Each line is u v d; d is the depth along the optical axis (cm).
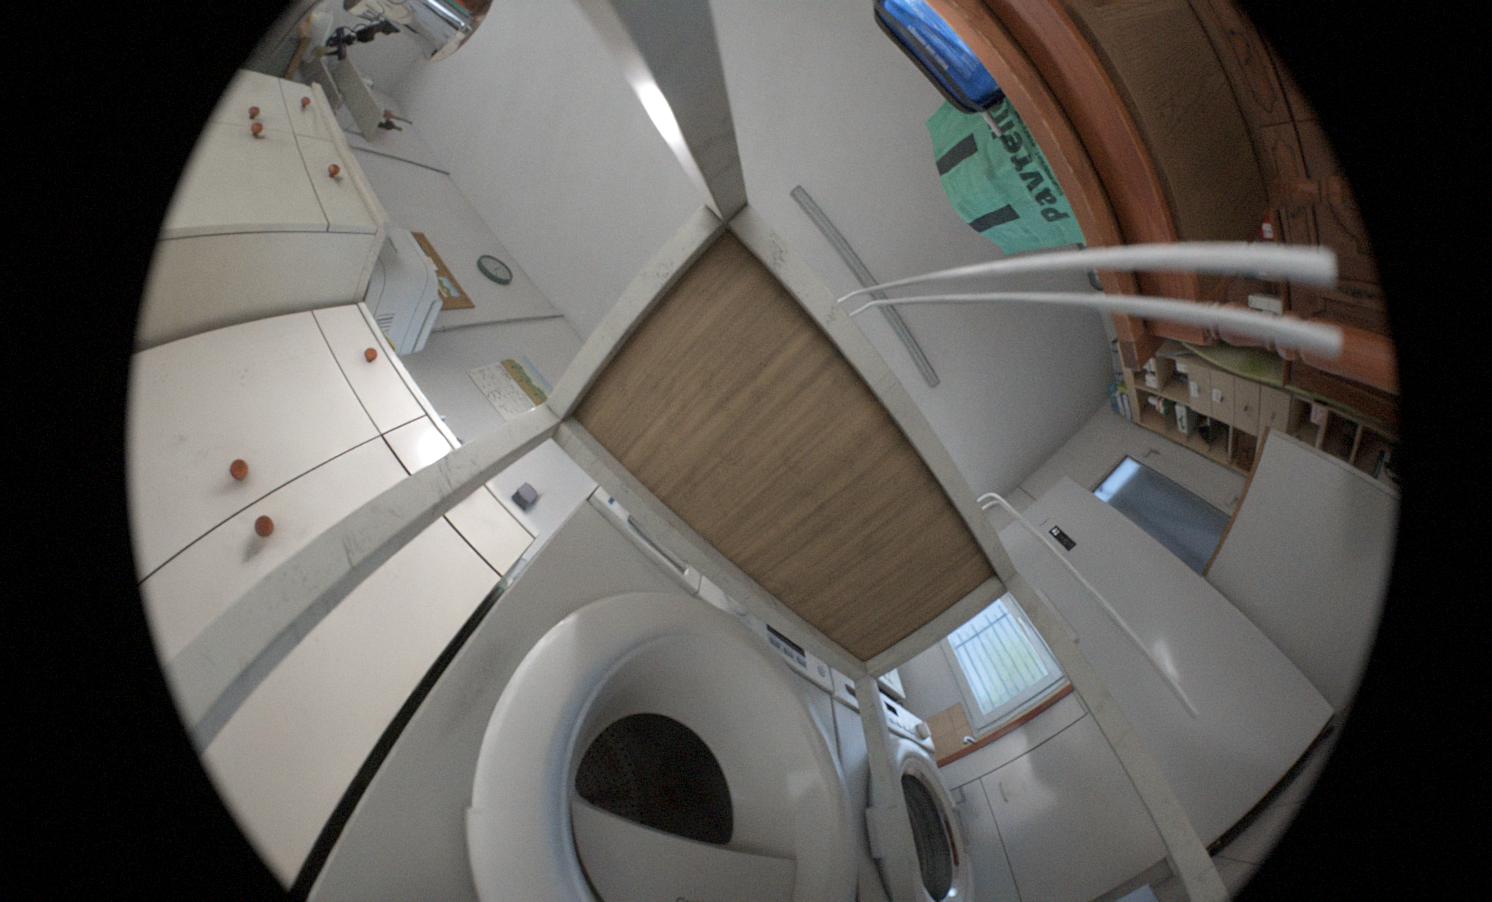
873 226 179.4
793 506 47.8
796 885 22.7
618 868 15.1
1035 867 45.3
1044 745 78.0
